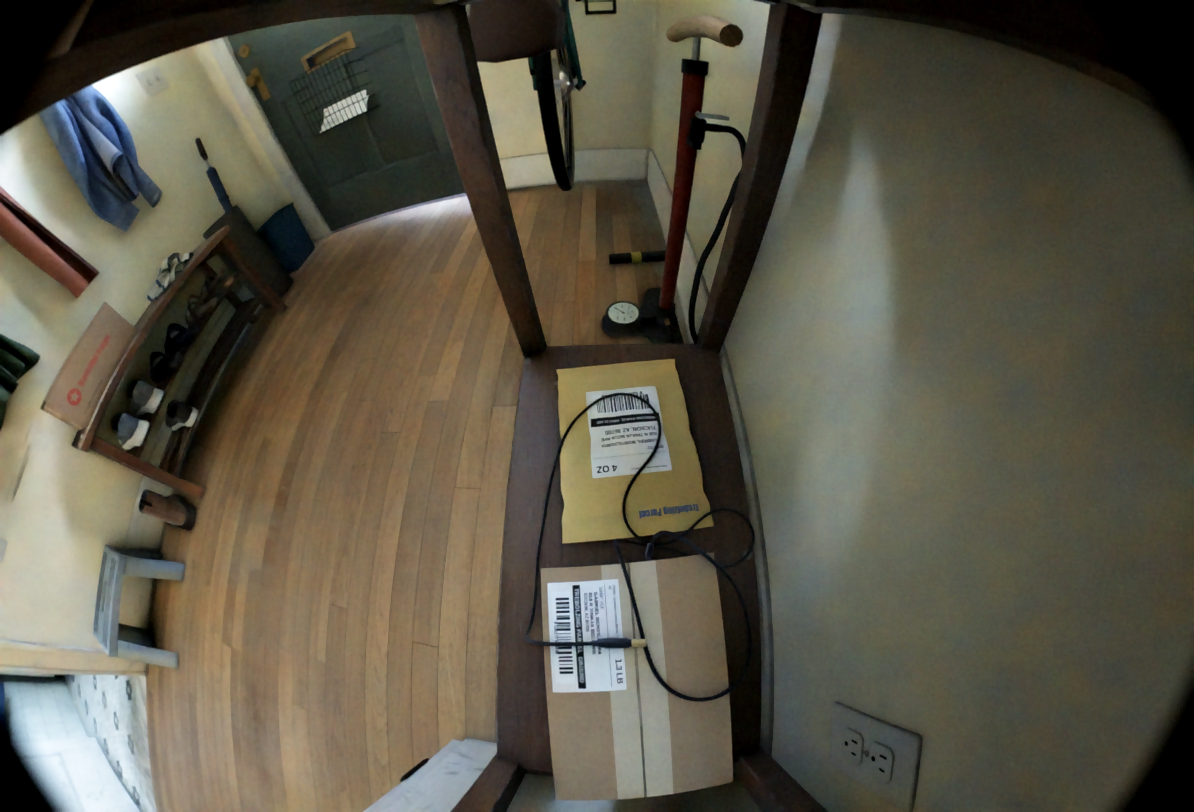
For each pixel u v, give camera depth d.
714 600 0.253
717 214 0.516
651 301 0.804
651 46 0.691
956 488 0.122
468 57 0.161
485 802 0.171
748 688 0.286
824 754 0.171
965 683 0.077
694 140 0.358
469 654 0.465
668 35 0.293
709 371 0.492
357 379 0.762
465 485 0.614
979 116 0.051
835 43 0.119
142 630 0.318
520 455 0.442
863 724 0.141
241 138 0.636
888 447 0.188
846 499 0.237
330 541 0.559
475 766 0.303
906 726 0.104
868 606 0.186
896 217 0.147
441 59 0.153
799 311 0.307
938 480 0.138
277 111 0.625
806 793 0.144
